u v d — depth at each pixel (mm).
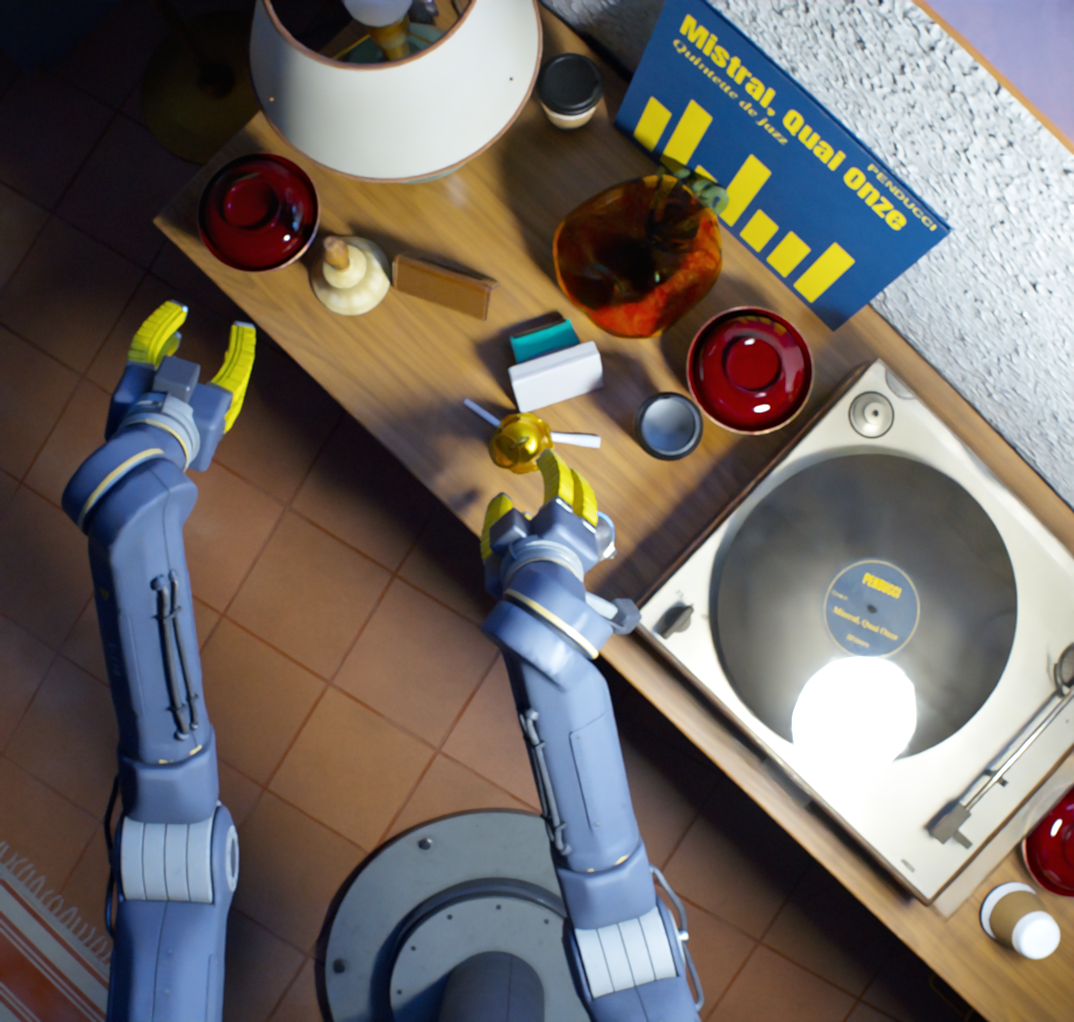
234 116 2212
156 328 1201
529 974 2031
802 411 1448
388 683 2228
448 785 2226
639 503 1448
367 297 1438
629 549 1448
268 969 2225
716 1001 2218
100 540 1037
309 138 1148
